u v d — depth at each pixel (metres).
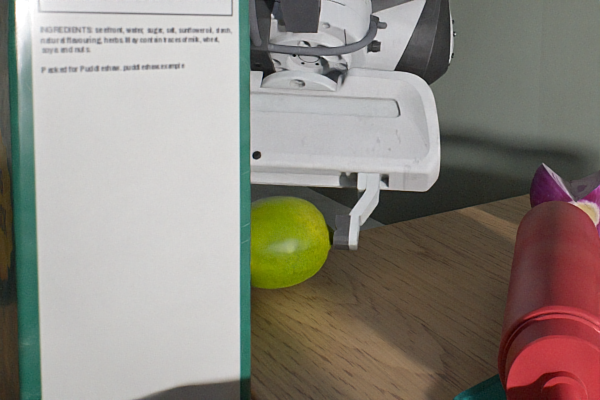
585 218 0.379
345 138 0.410
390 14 0.560
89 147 0.170
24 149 0.160
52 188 0.165
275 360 0.304
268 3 0.442
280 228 0.364
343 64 0.471
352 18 0.455
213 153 0.193
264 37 0.435
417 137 0.413
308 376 0.291
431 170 0.404
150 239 0.182
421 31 0.560
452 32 0.590
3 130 0.169
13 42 0.157
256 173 0.423
